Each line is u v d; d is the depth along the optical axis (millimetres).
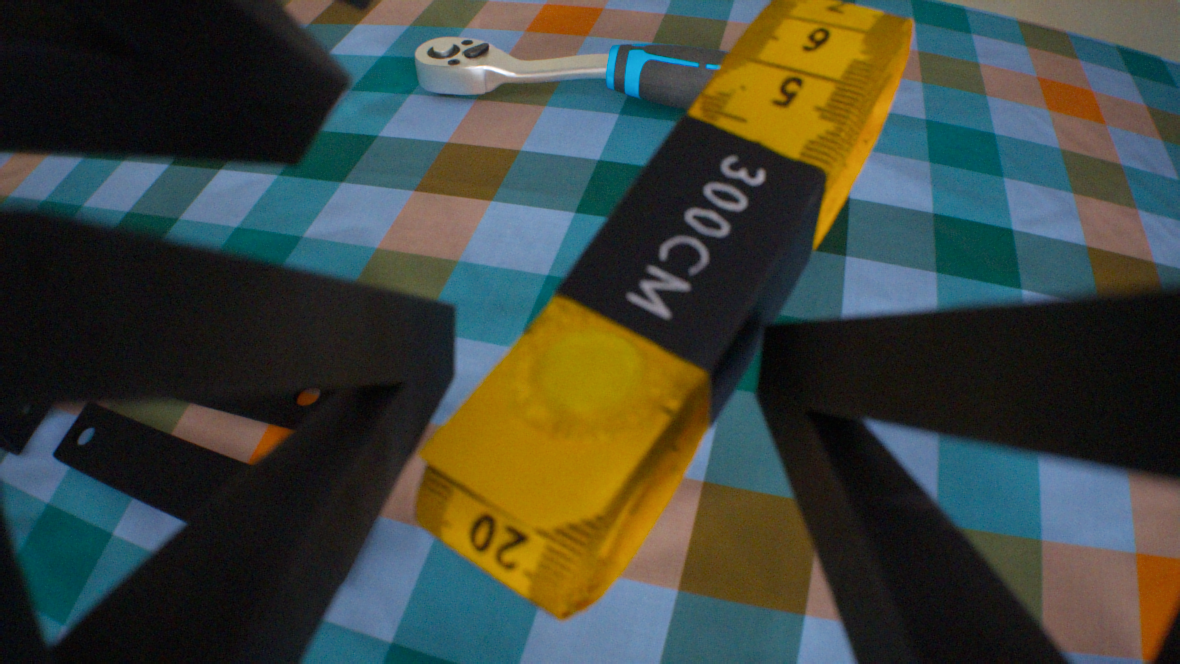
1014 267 305
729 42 429
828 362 77
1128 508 228
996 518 232
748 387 272
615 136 371
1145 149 361
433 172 360
